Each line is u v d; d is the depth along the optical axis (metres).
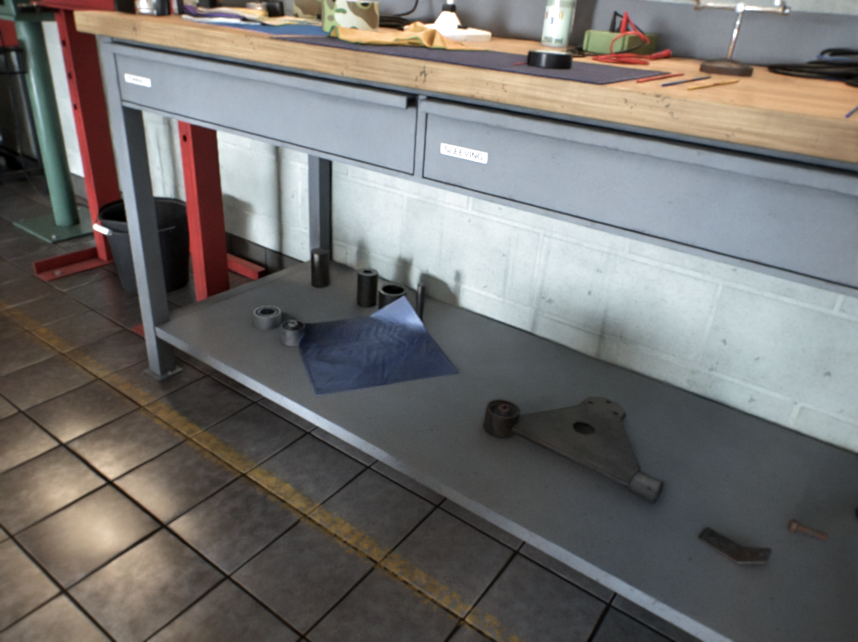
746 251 0.743
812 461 1.331
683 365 1.541
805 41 1.174
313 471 1.434
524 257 1.703
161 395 1.653
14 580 1.129
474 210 1.747
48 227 2.624
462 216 1.777
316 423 1.372
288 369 1.511
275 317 1.672
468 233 1.784
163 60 1.225
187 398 1.649
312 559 1.214
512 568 1.227
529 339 1.727
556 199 0.863
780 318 1.374
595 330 1.652
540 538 1.094
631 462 1.250
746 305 1.407
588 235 1.573
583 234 1.580
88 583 1.133
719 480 1.256
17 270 2.266
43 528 1.237
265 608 1.114
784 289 1.351
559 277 1.660
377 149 1.018
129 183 1.487
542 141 0.847
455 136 0.924
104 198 2.287
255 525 1.280
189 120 1.279
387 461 1.271
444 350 1.642
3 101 3.191
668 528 1.130
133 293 2.166
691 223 0.769
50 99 2.439
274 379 1.469
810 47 1.172
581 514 1.146
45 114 2.446
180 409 1.605
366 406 1.398
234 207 2.374
